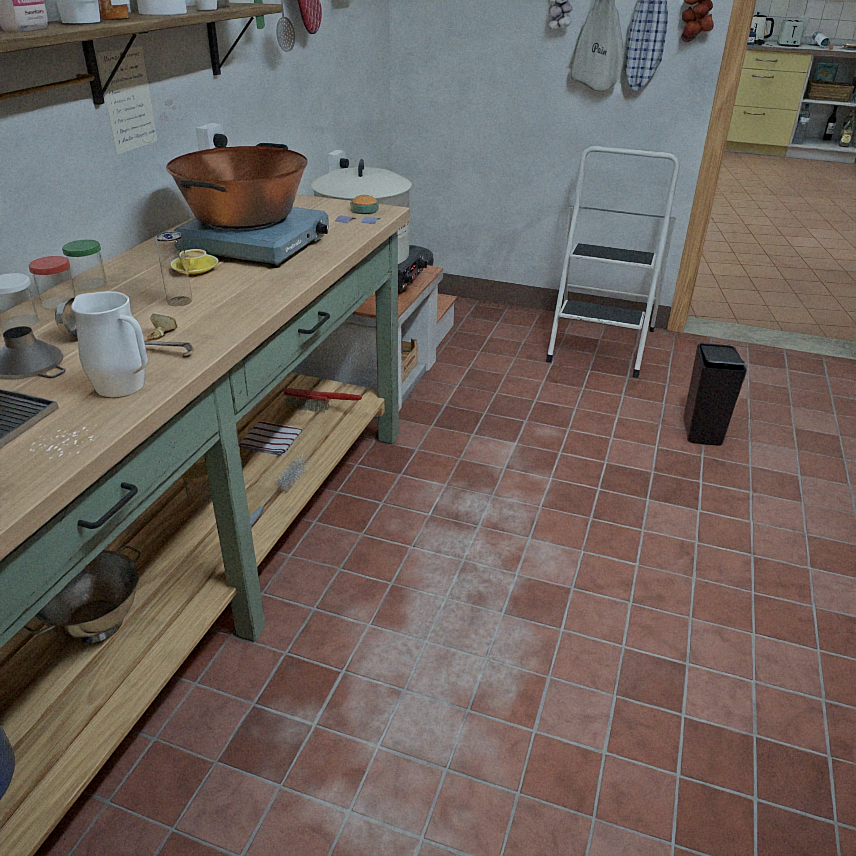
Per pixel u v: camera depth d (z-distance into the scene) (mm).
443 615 2058
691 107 3086
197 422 1507
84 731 1525
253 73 2417
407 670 1900
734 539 2335
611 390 3111
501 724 1770
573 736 1746
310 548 2279
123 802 1593
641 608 2089
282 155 2063
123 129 1917
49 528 1169
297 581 2159
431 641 1981
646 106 3143
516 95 3299
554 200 3480
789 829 1561
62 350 1509
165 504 2162
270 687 1851
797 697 1842
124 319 1276
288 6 2531
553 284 3693
